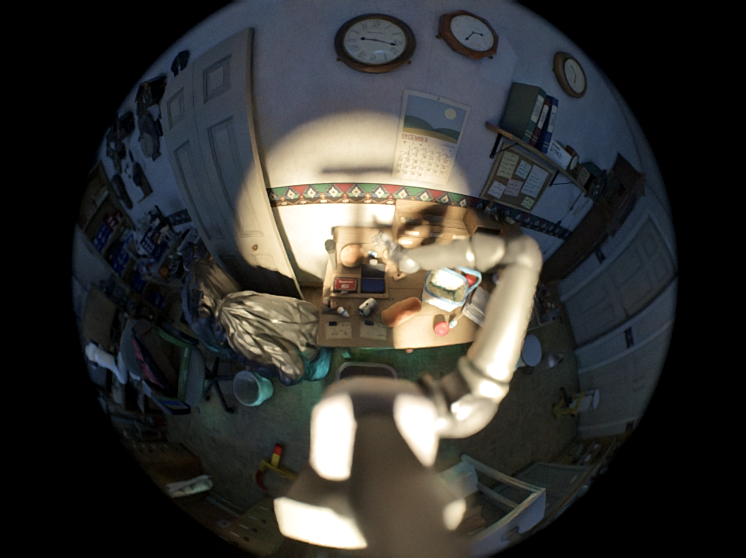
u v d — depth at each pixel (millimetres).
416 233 826
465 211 852
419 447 77
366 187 782
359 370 1012
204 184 502
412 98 422
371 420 138
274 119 452
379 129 544
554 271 1101
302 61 266
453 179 720
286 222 942
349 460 69
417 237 849
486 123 450
